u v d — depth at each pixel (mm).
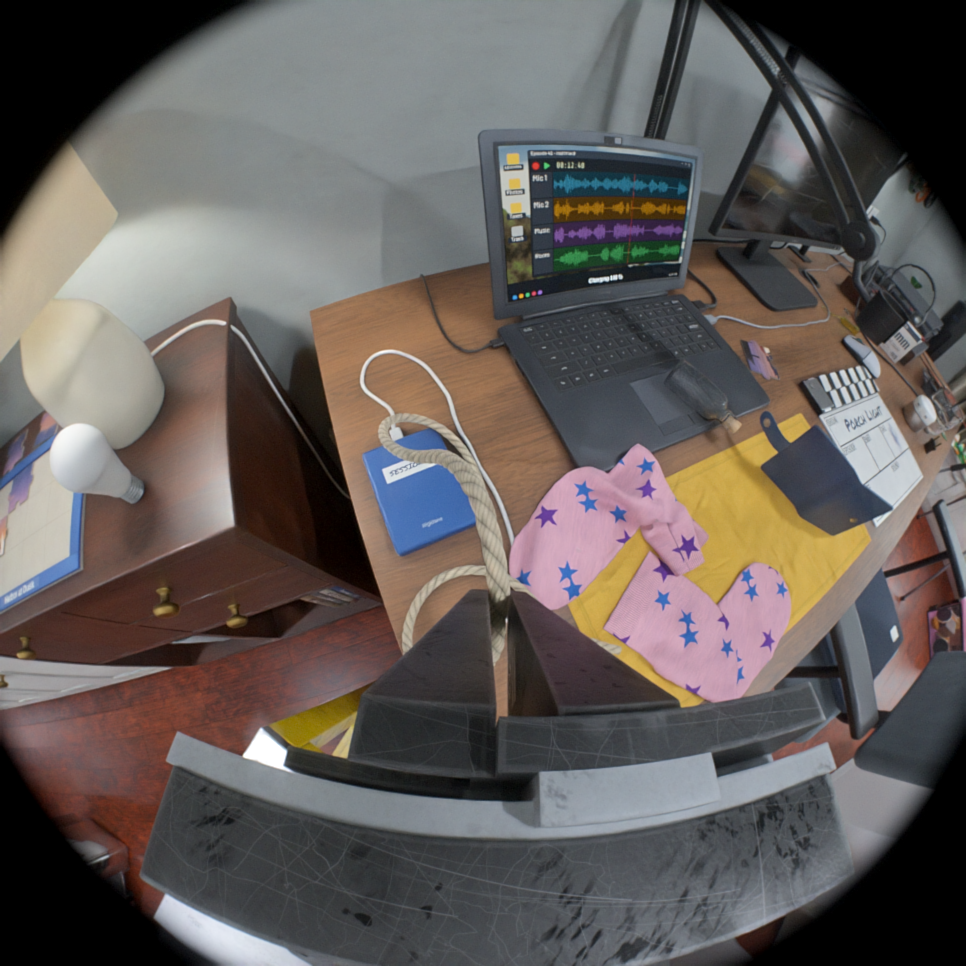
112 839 534
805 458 311
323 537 542
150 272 303
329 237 397
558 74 272
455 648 69
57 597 225
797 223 409
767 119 226
